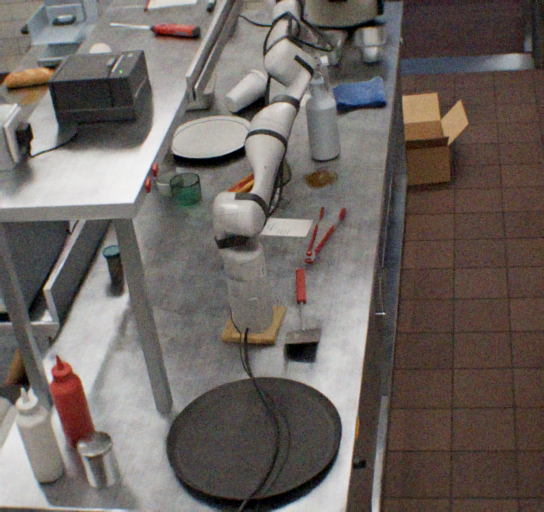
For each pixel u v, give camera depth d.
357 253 2.721
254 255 2.376
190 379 2.388
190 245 2.848
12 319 2.225
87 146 2.223
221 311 2.586
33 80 3.865
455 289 4.079
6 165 2.169
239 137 3.313
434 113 4.866
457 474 3.285
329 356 2.396
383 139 3.207
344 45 3.831
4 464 2.224
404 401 3.594
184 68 2.498
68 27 3.999
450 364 3.721
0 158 2.162
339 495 2.043
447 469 3.308
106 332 2.571
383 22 3.969
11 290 2.183
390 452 3.402
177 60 2.544
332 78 3.609
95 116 2.309
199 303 2.624
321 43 3.780
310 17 3.967
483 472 3.277
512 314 3.908
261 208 2.330
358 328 2.467
